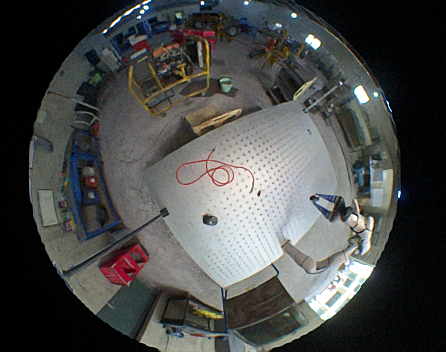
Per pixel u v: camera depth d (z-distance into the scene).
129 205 1.248
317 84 0.582
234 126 0.646
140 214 1.244
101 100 1.387
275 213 0.592
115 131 1.374
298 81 0.830
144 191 1.288
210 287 1.118
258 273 1.180
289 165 0.633
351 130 1.389
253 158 0.626
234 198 0.595
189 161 0.622
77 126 0.801
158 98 1.072
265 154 0.633
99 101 1.420
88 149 1.029
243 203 0.594
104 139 1.347
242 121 0.653
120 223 1.194
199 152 0.618
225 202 0.591
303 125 0.691
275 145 0.644
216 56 1.709
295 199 0.607
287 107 0.699
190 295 1.058
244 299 0.634
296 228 0.584
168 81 1.533
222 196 0.594
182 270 1.157
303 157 0.648
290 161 0.637
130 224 1.210
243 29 1.624
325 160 0.662
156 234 1.221
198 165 0.609
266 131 0.653
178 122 1.420
